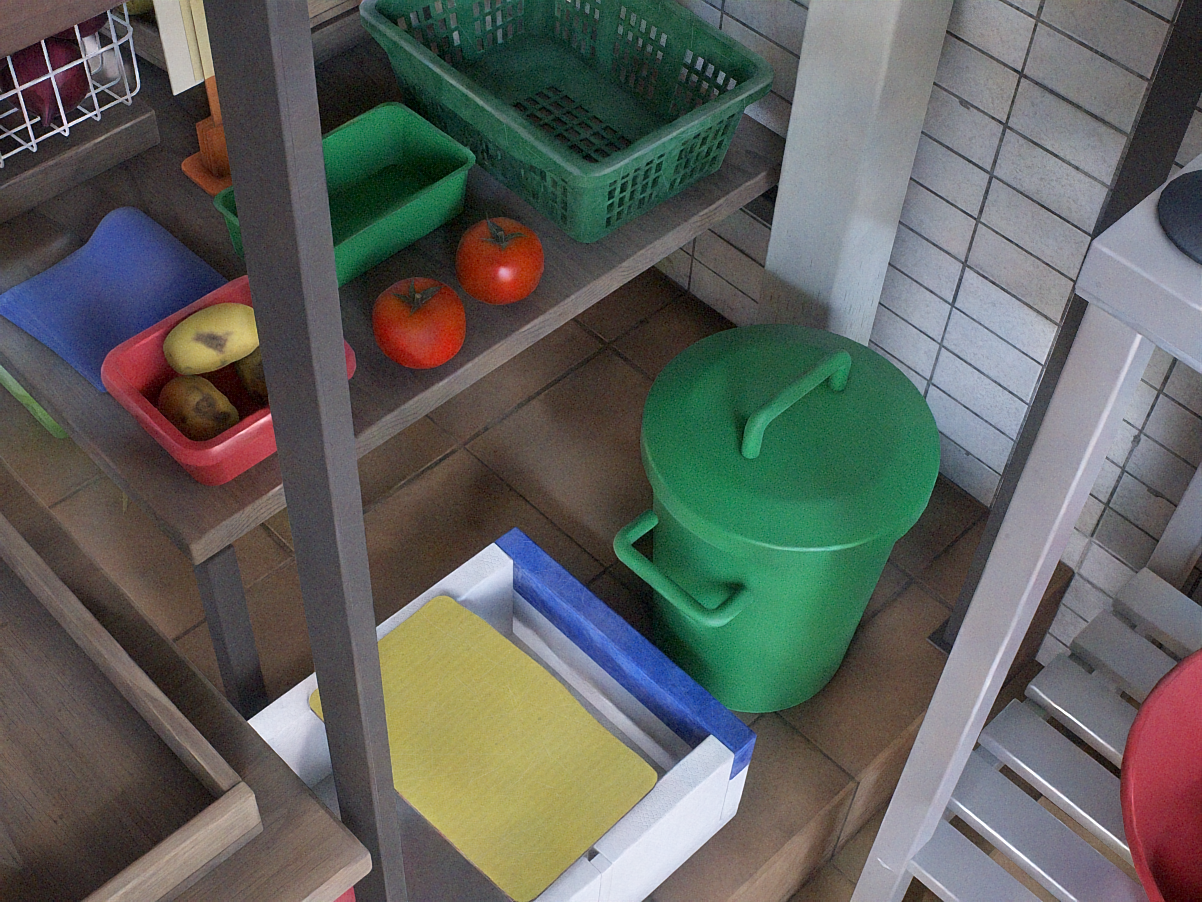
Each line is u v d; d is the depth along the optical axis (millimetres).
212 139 1270
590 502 1490
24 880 658
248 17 375
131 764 695
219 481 1090
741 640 1252
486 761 1158
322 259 477
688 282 1671
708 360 1223
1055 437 788
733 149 1365
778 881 1313
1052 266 1286
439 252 1265
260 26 373
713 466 1152
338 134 1273
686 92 1352
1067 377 761
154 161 1322
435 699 1190
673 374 1219
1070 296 1289
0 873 659
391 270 1249
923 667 1387
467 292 1216
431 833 1243
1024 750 1189
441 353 1159
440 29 1459
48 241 1253
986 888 1115
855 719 1350
